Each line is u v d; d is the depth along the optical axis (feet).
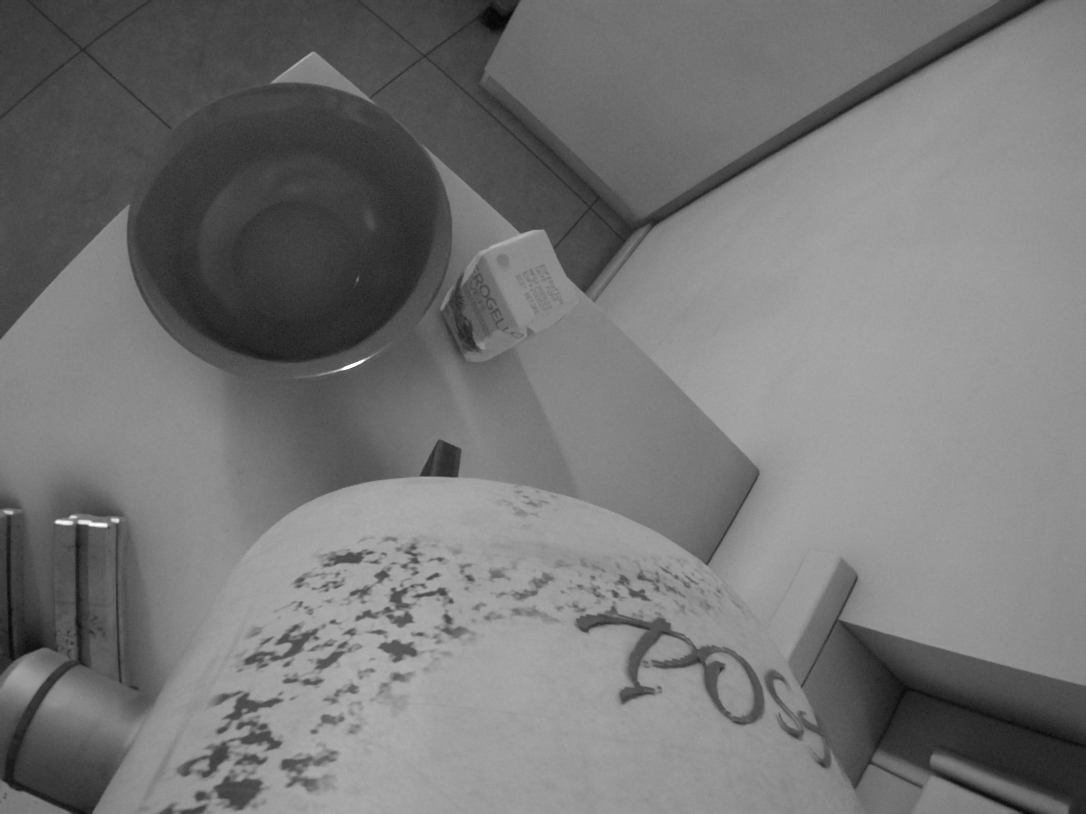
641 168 4.043
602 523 0.183
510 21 3.543
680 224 3.856
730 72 2.912
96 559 0.746
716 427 1.319
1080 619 0.550
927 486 0.919
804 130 2.986
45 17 3.110
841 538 1.013
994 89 1.554
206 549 0.898
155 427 0.883
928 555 0.825
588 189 4.697
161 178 0.749
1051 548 0.646
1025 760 0.680
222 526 0.912
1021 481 0.756
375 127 0.880
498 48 3.834
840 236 1.844
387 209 0.991
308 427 0.984
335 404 1.005
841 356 1.405
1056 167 1.090
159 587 0.860
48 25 3.121
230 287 0.919
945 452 0.931
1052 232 0.997
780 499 1.238
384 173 0.949
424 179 0.899
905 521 0.911
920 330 1.202
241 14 3.696
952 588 0.748
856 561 0.945
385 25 4.133
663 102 3.401
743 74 2.870
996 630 0.643
